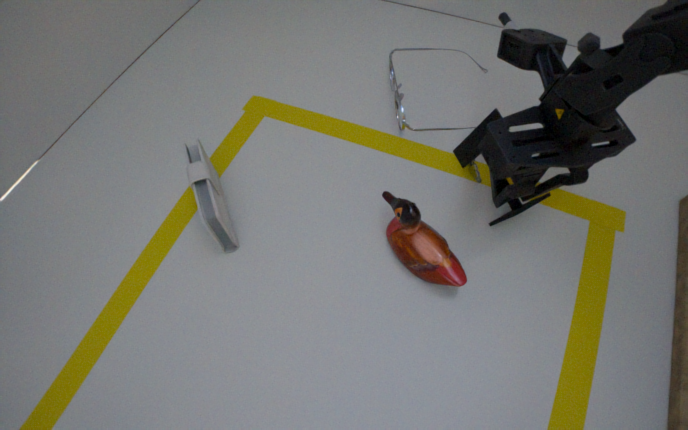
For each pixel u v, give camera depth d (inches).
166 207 18.34
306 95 21.39
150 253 17.17
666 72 8.97
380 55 22.72
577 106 10.99
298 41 23.84
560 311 14.85
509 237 16.56
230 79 22.48
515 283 15.55
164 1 24.42
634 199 17.09
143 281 16.52
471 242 16.56
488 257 16.18
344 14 25.01
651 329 14.22
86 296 16.31
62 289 16.53
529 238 16.48
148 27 24.09
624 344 14.03
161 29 25.11
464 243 16.56
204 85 22.39
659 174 17.67
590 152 12.67
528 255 16.10
